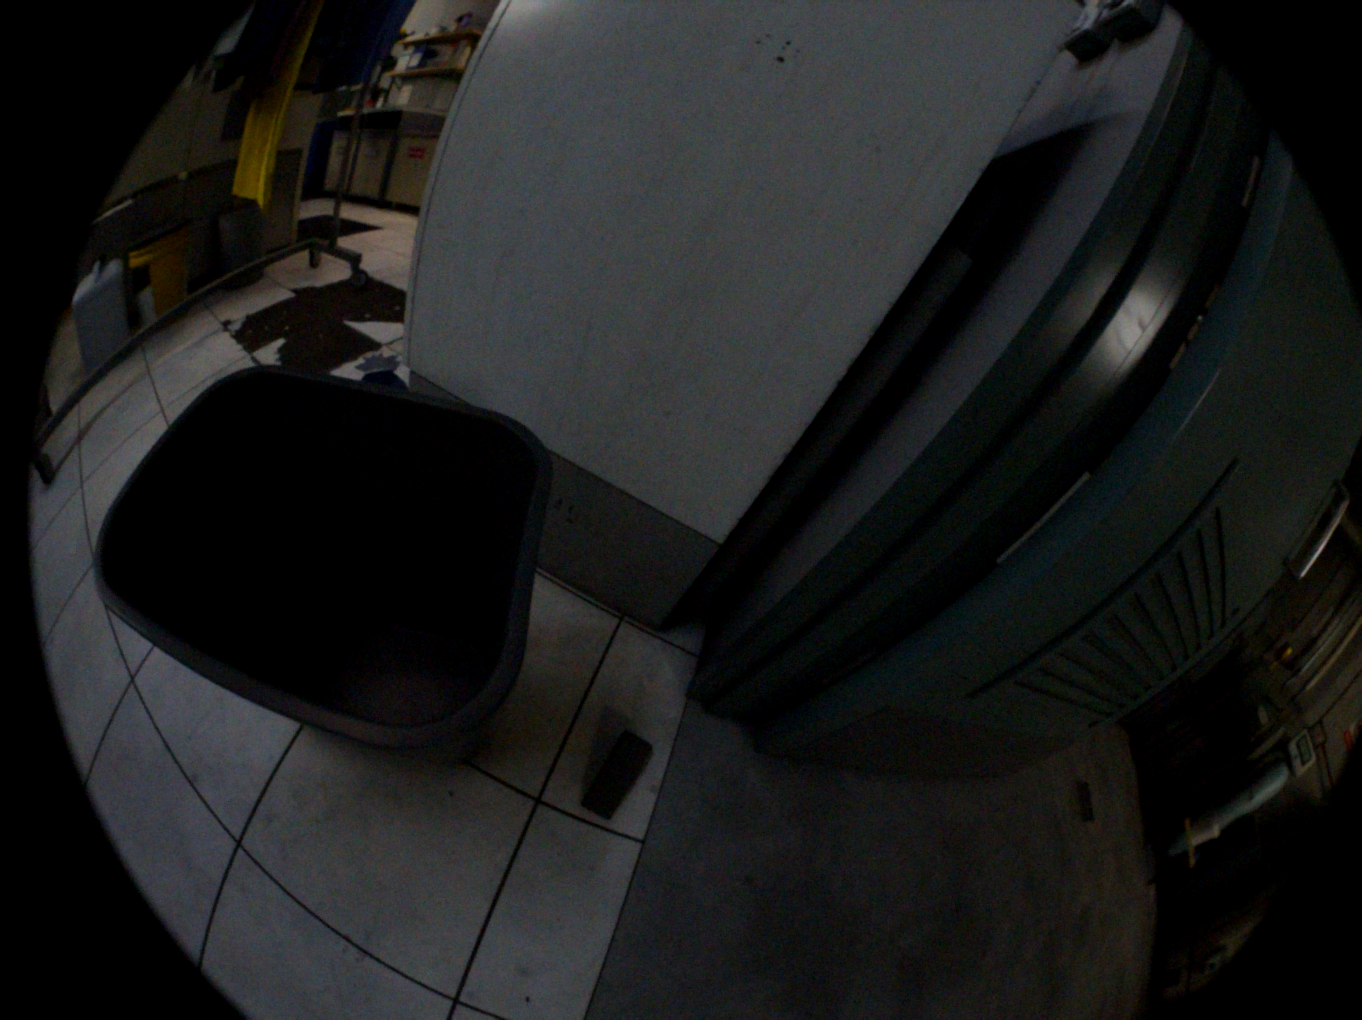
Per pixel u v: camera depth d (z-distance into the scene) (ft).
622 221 0.980
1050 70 0.591
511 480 1.017
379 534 1.087
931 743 1.679
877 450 1.370
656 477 1.528
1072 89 0.462
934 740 1.649
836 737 1.637
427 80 4.217
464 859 0.936
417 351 1.395
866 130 0.675
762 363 1.177
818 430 1.560
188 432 0.362
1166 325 0.469
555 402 1.421
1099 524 0.714
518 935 0.795
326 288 2.715
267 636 0.786
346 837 0.705
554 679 1.702
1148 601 0.833
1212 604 0.791
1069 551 0.788
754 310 1.083
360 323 2.625
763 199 0.874
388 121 4.291
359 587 1.236
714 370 1.226
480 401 1.491
